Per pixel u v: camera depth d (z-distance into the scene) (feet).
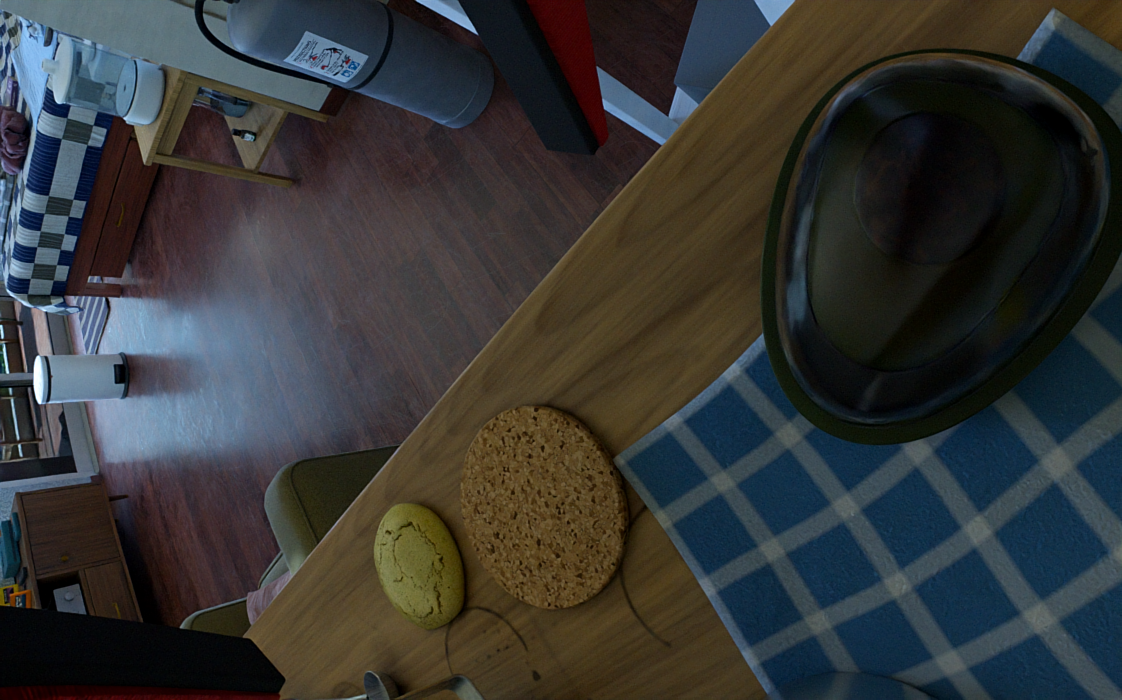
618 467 0.878
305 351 6.339
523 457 0.959
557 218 4.408
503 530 0.984
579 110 0.247
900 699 0.610
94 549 9.092
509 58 0.230
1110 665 0.536
